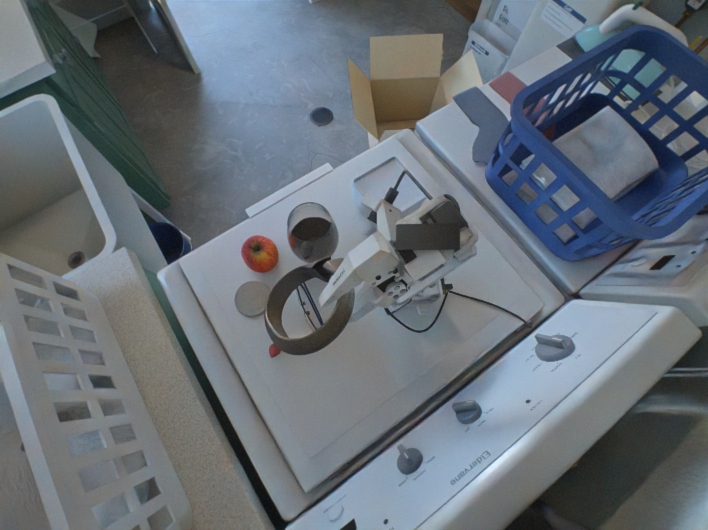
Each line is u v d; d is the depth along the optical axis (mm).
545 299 639
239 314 607
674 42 605
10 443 522
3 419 521
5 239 1069
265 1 2305
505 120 785
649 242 636
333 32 2192
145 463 518
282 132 1906
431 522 371
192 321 624
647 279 537
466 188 763
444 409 542
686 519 376
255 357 581
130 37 2186
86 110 1099
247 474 622
